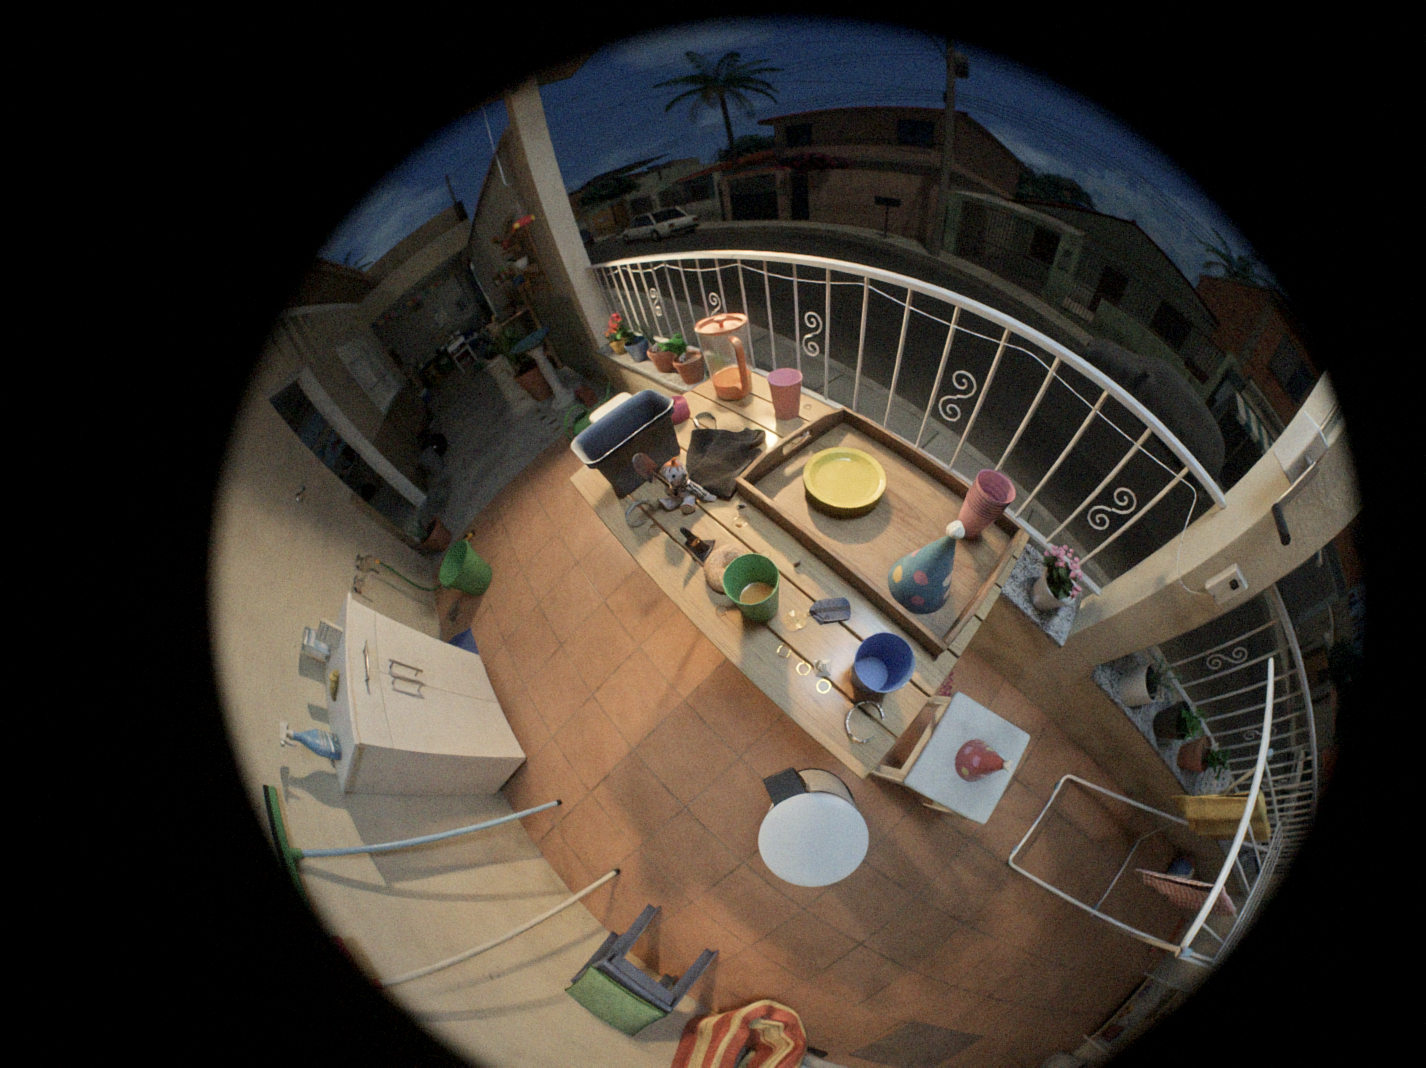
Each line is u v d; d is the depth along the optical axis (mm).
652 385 1515
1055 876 737
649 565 578
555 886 782
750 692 1191
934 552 420
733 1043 315
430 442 2004
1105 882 632
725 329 591
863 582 499
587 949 578
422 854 363
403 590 1137
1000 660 1093
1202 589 305
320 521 483
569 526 1563
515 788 1014
